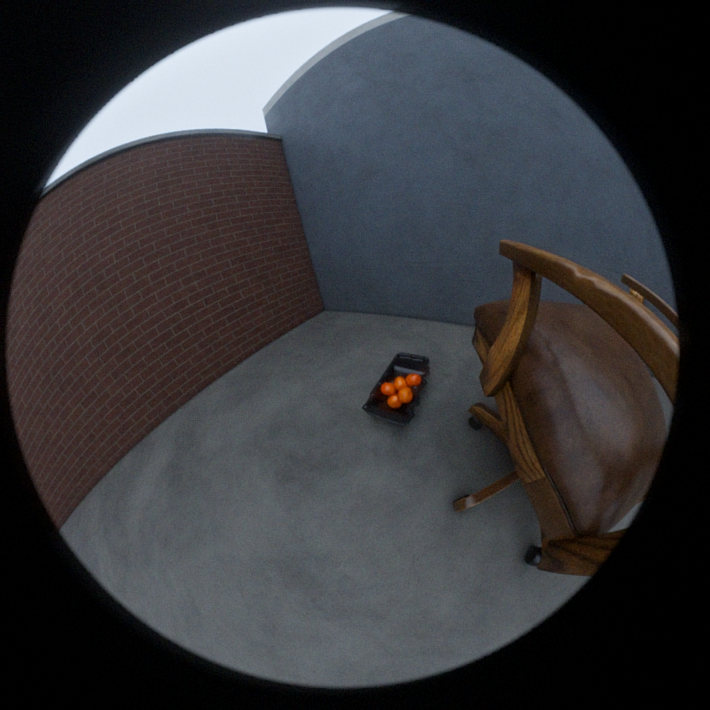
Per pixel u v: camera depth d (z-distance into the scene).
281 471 0.511
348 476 0.466
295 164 1.064
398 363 0.816
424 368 0.729
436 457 0.441
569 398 0.086
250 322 1.383
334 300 1.877
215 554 0.191
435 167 0.579
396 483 0.409
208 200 0.763
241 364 1.346
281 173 1.114
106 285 0.354
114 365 0.485
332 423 0.678
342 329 1.471
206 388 1.124
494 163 0.336
